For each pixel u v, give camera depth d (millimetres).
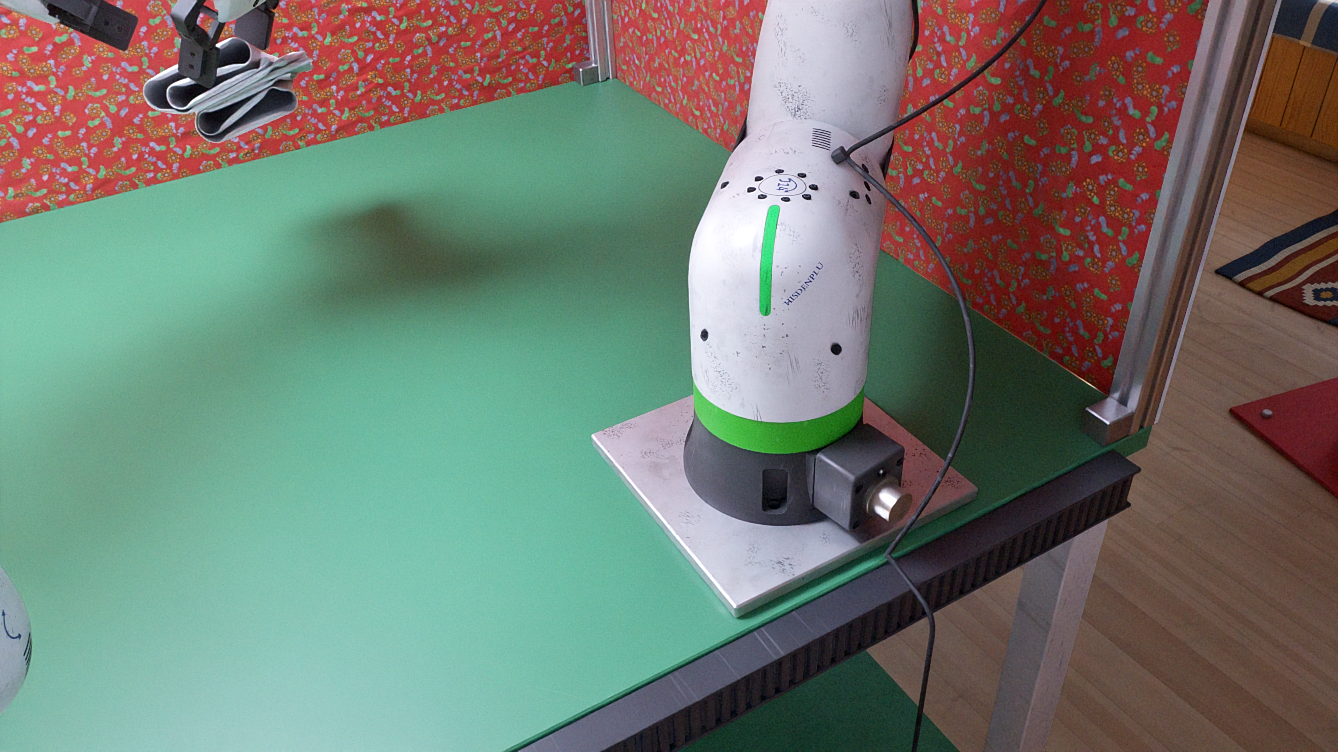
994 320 1063
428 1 1460
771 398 767
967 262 1070
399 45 1469
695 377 816
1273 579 1901
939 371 1002
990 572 845
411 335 1087
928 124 1052
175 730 715
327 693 734
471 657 754
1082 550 1004
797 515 823
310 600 803
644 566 817
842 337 750
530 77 1594
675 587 799
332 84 1449
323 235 1266
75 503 901
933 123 1045
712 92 1398
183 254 1242
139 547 856
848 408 800
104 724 721
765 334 735
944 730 1679
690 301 783
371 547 845
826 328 737
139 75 1323
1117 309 920
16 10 810
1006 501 863
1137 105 833
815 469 799
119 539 864
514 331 1085
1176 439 2214
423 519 869
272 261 1221
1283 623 1821
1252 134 3371
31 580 831
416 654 758
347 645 767
